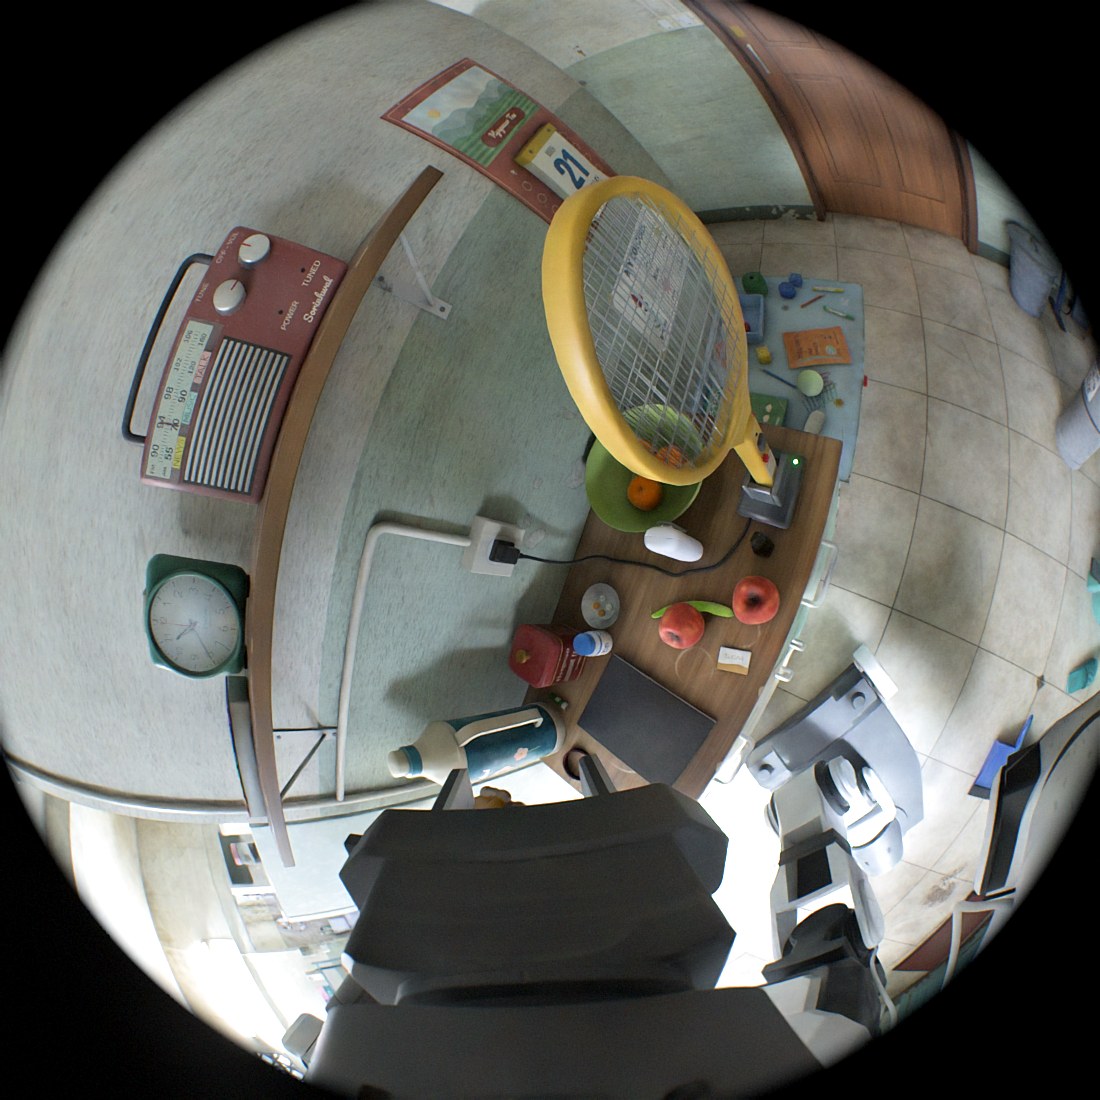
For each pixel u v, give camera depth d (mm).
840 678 833
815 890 303
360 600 458
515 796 986
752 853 956
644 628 635
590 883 61
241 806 363
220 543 314
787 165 714
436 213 340
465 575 593
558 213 132
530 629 661
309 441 363
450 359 453
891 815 487
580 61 445
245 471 235
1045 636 333
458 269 402
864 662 768
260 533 210
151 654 194
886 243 727
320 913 544
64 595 137
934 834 471
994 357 471
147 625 184
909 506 824
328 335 192
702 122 675
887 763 639
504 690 752
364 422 404
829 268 973
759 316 766
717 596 555
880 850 454
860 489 956
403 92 176
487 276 435
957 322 576
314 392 202
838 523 1007
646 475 240
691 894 51
